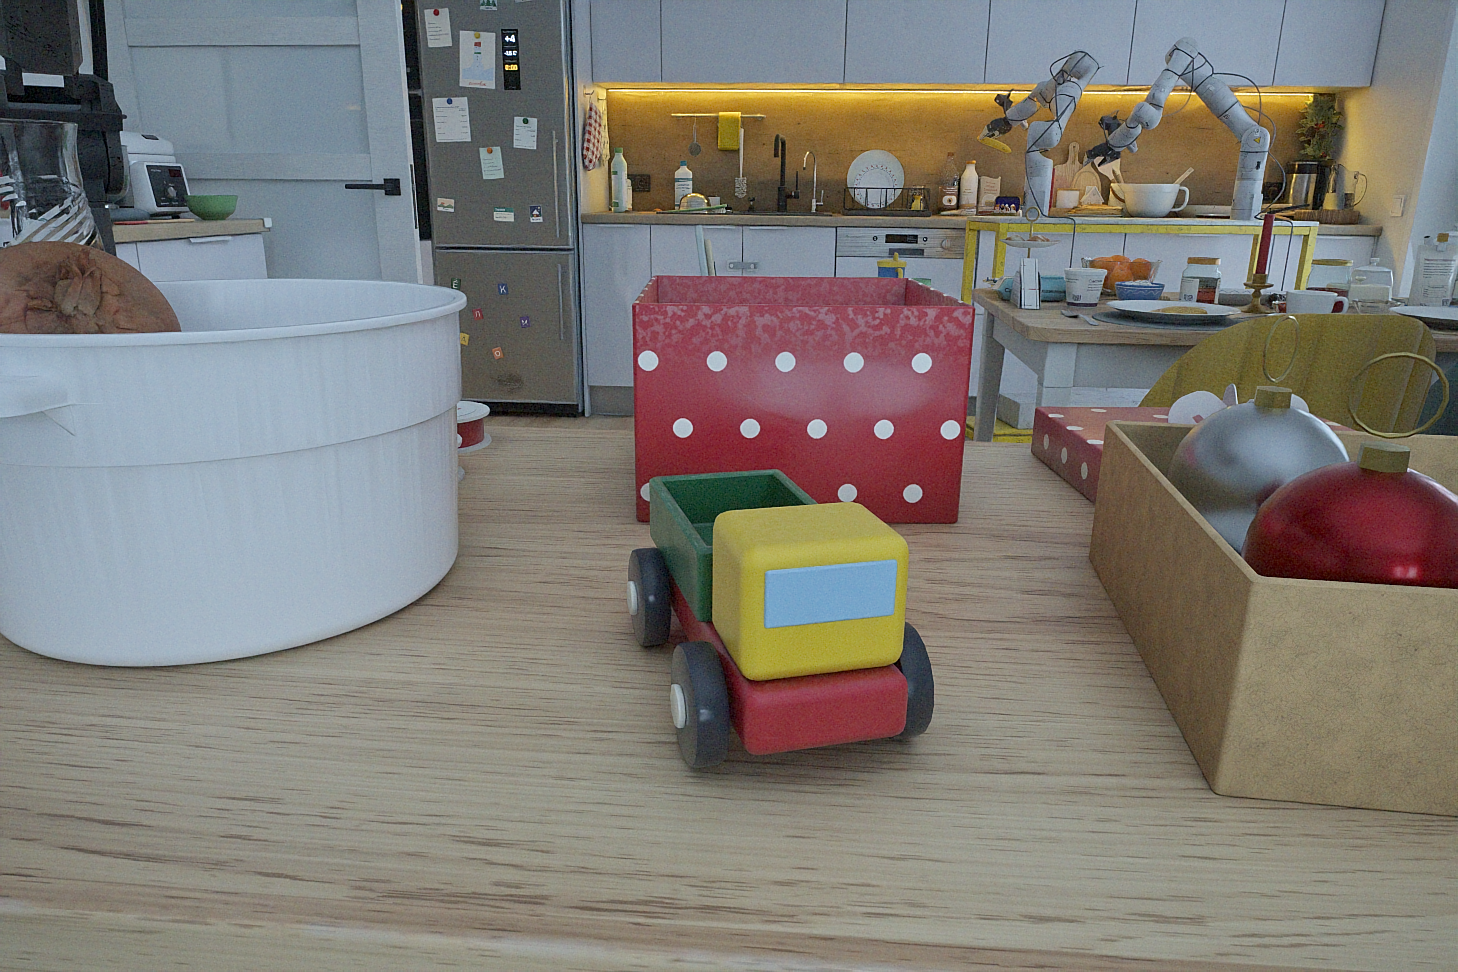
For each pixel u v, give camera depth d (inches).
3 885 8.37
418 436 13.38
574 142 163.81
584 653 12.75
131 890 8.34
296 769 10.12
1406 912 8.26
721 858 8.86
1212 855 8.96
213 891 8.35
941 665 12.54
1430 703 9.24
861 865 8.79
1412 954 7.80
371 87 119.86
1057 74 146.69
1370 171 159.66
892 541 9.46
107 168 29.94
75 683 11.80
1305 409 19.62
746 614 9.27
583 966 7.82
